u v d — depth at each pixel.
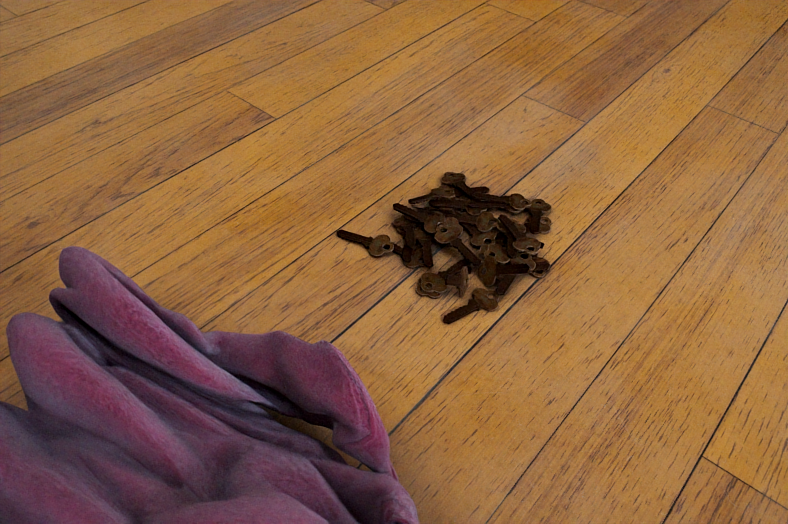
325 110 0.696
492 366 0.471
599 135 0.679
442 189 0.602
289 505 0.306
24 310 0.493
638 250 0.561
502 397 0.454
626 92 0.739
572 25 0.850
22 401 0.439
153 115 0.677
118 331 0.358
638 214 0.594
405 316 0.501
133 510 0.321
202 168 0.620
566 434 0.436
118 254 0.537
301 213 0.580
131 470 0.334
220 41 0.790
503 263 0.527
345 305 0.507
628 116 0.705
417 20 0.846
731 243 0.571
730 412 0.452
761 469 0.422
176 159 0.628
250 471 0.351
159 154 0.632
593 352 0.484
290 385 0.390
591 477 0.415
